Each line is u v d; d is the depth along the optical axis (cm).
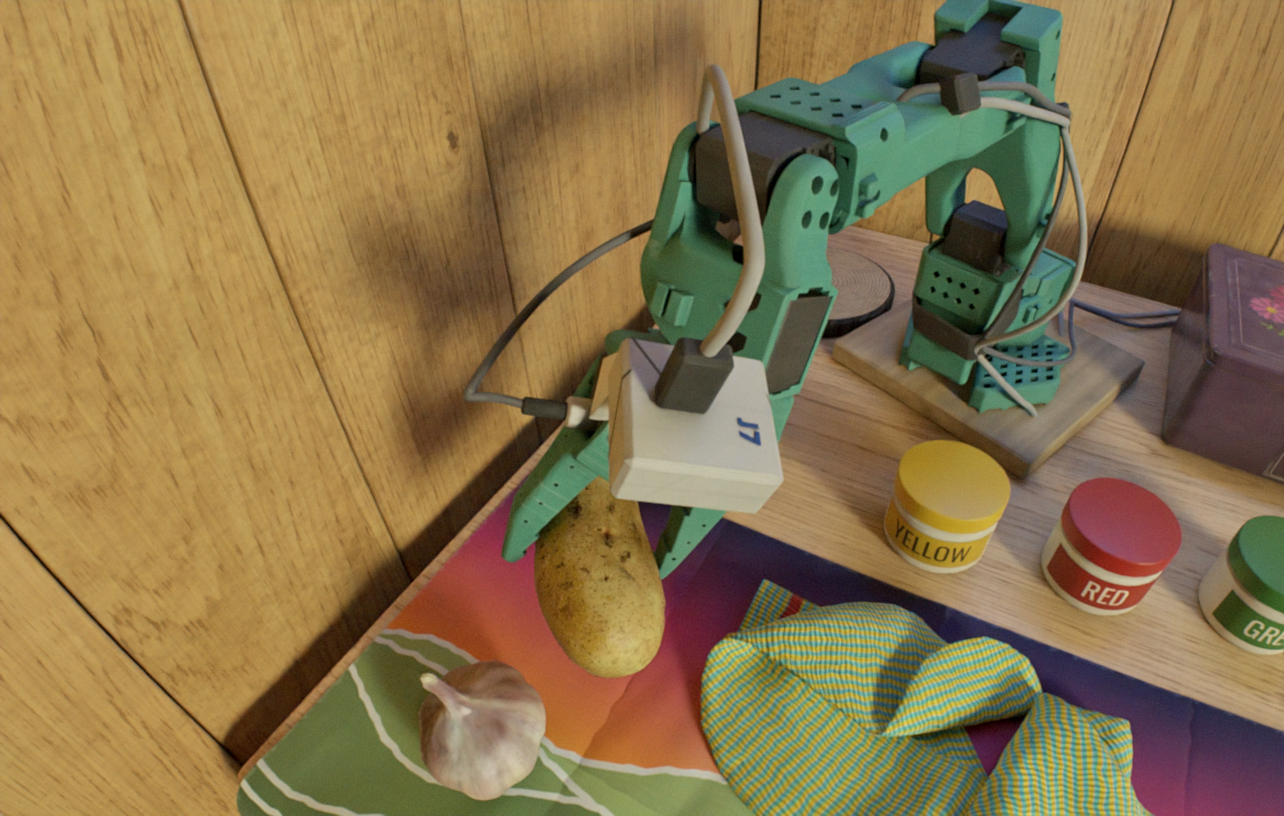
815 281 21.6
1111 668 34.0
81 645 26.0
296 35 26.5
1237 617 33.5
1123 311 56.4
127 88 21.7
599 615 24.5
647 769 31.3
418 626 37.0
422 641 36.3
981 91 25.6
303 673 38.0
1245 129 49.3
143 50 21.8
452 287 39.3
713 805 30.1
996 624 36.2
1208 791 29.0
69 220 21.5
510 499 43.3
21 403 21.8
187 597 30.0
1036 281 44.4
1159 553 33.2
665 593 38.1
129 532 26.7
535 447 52.4
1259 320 41.8
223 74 24.5
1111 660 34.3
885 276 57.8
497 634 36.5
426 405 40.4
